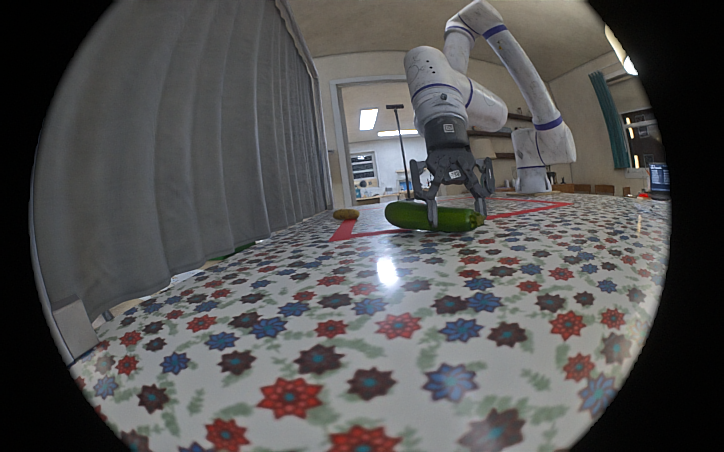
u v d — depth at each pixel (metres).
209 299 0.160
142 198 0.162
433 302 0.127
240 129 0.441
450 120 0.297
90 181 0.086
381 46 1.811
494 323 0.087
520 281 0.119
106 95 0.078
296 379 0.073
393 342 0.095
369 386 0.067
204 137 0.317
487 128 0.410
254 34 0.431
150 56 0.119
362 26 1.447
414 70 0.335
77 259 0.059
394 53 1.907
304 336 0.109
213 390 0.057
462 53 0.505
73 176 0.055
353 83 1.963
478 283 0.137
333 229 0.524
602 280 0.061
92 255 0.086
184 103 0.237
